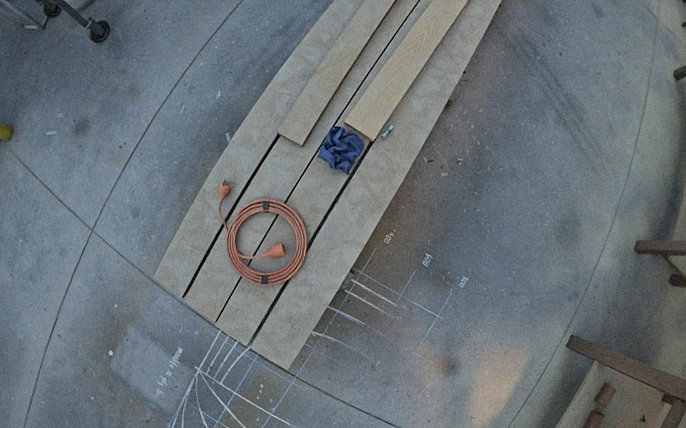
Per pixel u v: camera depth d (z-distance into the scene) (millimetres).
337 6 1094
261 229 1025
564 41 1460
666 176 1423
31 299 1268
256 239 1022
